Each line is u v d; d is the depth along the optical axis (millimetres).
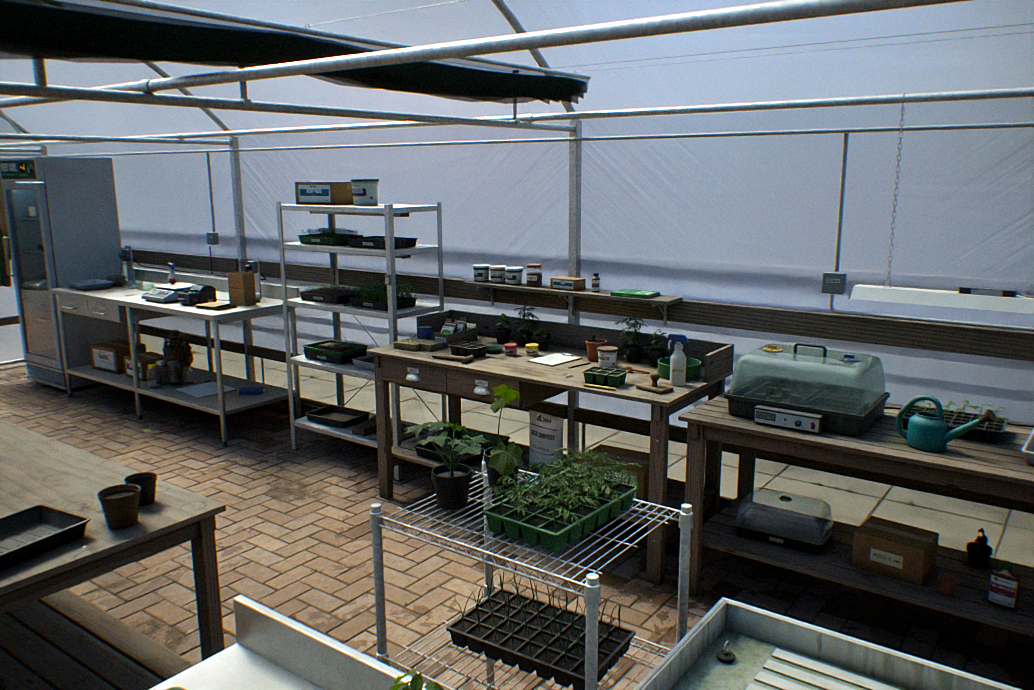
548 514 1888
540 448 4283
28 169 6548
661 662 1733
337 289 5126
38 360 7067
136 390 6090
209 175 6305
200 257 6541
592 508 1908
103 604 3505
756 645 1915
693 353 4068
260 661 1623
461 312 4921
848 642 1814
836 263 3666
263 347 6304
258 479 4934
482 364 4123
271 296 6007
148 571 3796
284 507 4514
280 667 1603
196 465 5174
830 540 3540
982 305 2959
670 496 3972
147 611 3451
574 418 4647
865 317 3628
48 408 6448
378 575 2029
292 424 5409
